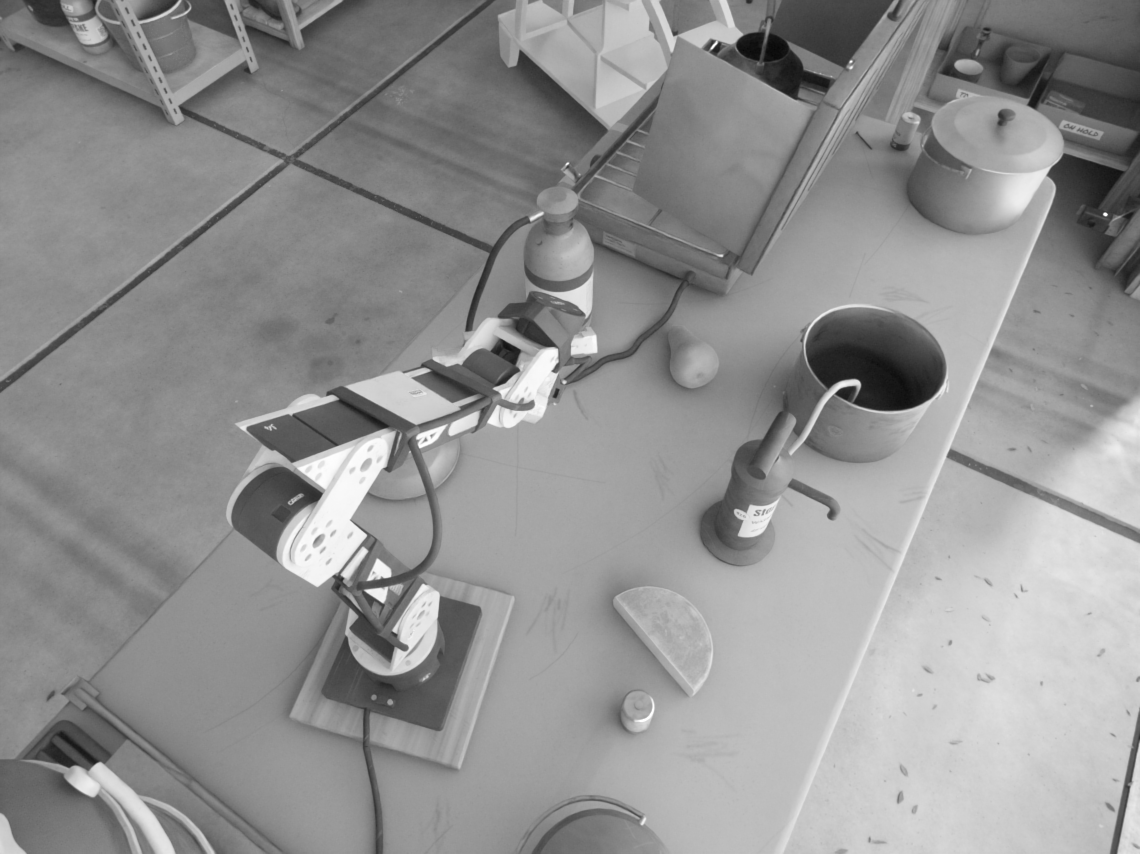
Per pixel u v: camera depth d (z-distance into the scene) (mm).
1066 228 2370
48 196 2513
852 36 1353
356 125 2703
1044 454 1926
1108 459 1916
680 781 843
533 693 896
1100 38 2412
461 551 997
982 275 1255
